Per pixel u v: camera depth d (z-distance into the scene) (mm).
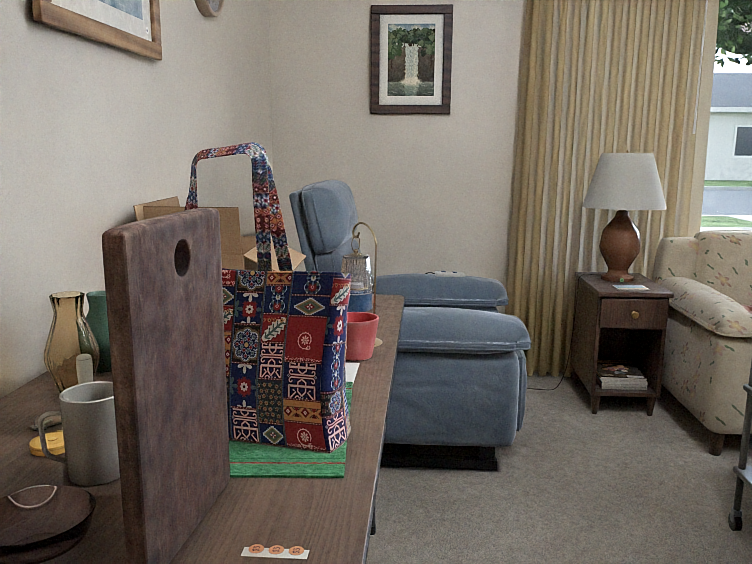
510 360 2447
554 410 3240
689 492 2477
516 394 2482
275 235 1125
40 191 1489
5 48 1356
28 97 1437
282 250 1129
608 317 3062
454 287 3098
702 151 3418
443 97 3545
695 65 3316
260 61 3403
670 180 3432
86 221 1694
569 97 3382
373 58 3531
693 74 3332
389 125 3628
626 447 2845
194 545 844
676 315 3089
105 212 1793
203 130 2562
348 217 2632
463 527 2237
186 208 1166
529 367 3662
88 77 1688
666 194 3500
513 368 2452
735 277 3217
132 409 709
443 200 3686
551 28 3326
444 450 2807
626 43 3324
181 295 800
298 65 3600
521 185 3484
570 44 3391
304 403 1100
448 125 3606
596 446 2857
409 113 3576
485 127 3594
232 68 2922
